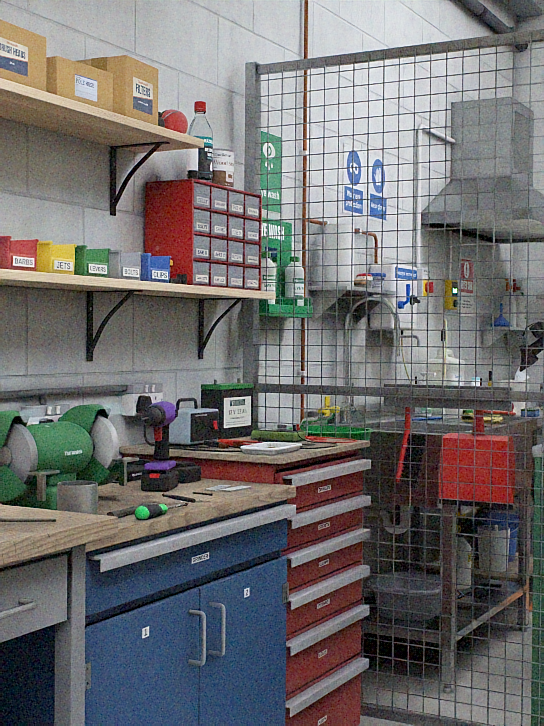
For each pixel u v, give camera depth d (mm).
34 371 2792
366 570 3308
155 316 3257
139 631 2273
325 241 4124
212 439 3204
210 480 2932
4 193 2686
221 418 3337
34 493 2305
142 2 3172
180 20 3346
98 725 2157
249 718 2683
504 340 6316
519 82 6408
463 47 3260
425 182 5174
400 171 4902
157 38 3241
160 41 3255
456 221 5038
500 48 6155
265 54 3810
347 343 4296
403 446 3450
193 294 3145
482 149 5387
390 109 4790
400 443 3918
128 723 2245
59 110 2572
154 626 2320
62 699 1997
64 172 2882
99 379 3027
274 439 3249
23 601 1855
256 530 2697
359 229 4464
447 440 3366
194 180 3111
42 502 2354
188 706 2441
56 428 2401
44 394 2797
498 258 6189
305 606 3027
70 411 2554
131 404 3099
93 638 2139
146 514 2279
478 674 4083
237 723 2632
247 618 2665
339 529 3212
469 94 5705
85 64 2824
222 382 3597
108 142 2989
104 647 2170
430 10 5193
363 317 4500
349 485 3268
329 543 3089
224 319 3601
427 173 5195
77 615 1998
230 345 3638
